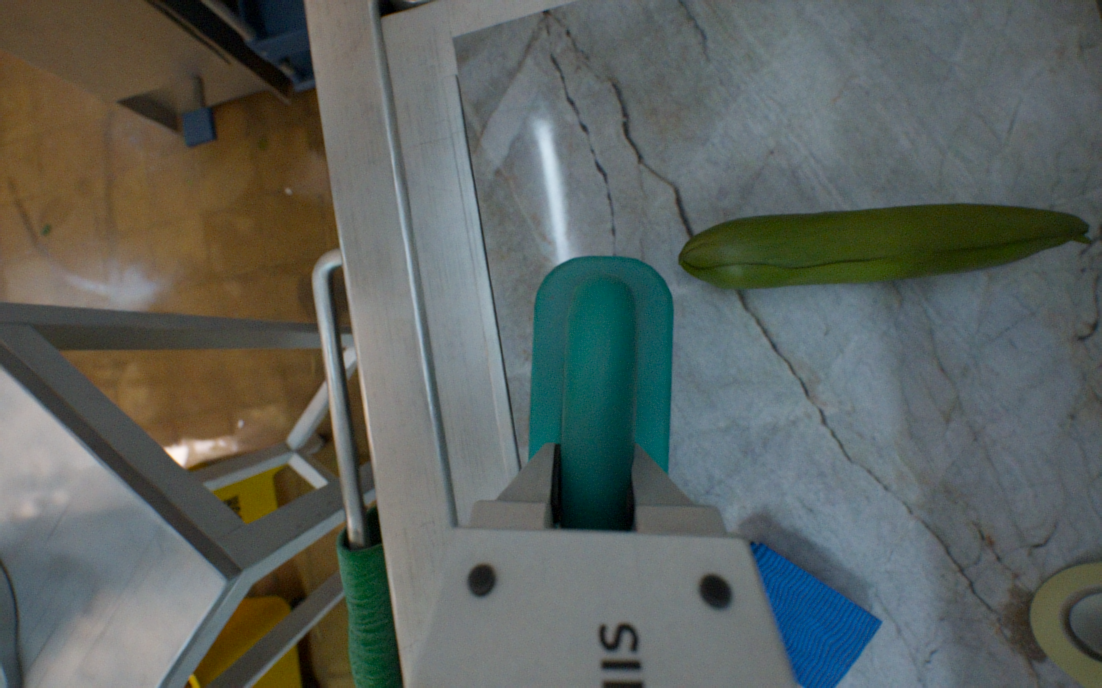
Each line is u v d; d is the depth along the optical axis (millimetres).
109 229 1315
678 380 221
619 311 134
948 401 201
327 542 1178
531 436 191
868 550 205
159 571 323
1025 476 196
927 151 205
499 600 85
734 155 219
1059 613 182
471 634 80
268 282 1224
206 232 1260
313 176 1208
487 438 244
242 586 345
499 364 240
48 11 817
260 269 1229
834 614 194
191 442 1253
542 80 235
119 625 328
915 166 206
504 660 76
